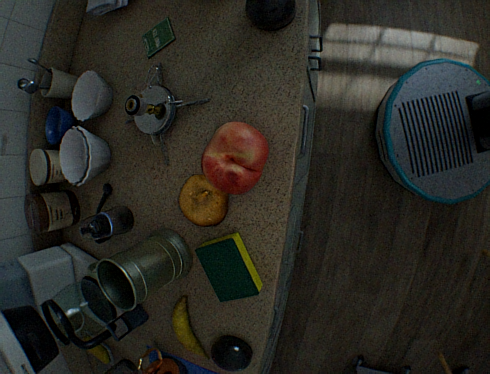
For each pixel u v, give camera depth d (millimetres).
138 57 425
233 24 362
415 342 958
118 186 435
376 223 1091
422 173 806
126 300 284
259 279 337
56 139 468
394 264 1048
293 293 1213
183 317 364
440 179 781
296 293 1207
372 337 1050
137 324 376
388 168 966
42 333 234
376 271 1077
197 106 379
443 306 928
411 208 1036
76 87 425
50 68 410
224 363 310
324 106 1187
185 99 386
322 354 1136
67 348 460
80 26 505
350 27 1141
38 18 399
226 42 365
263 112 344
